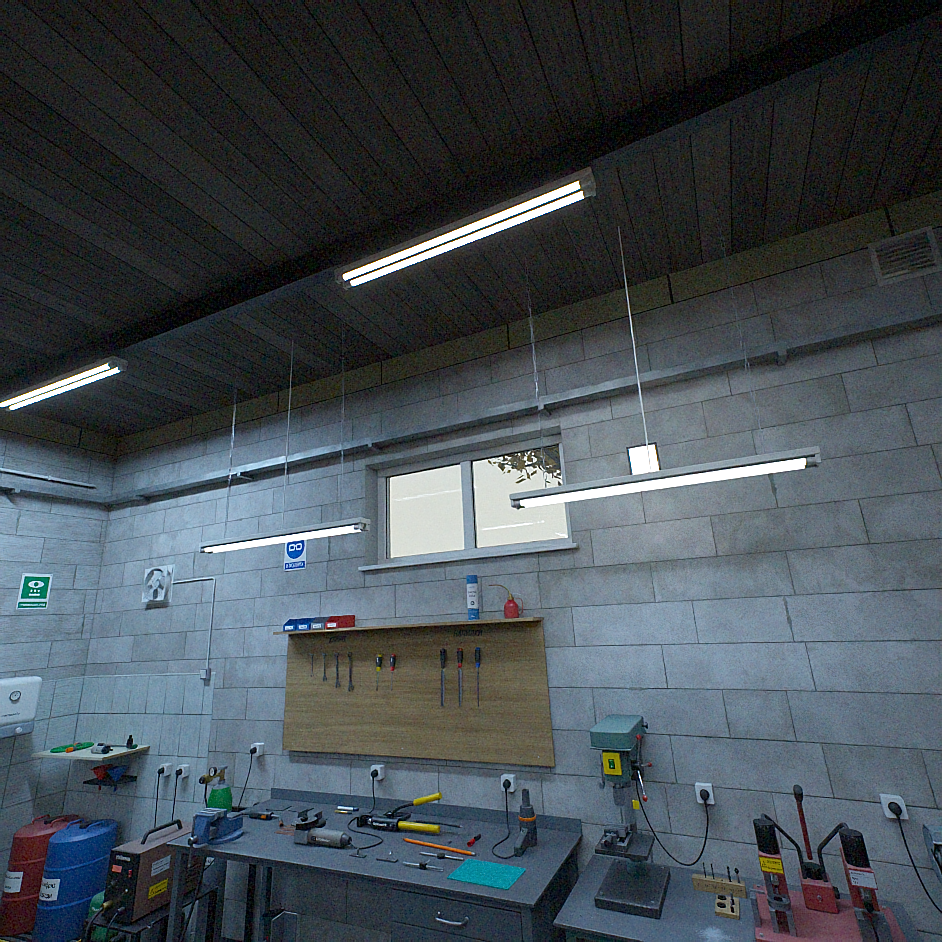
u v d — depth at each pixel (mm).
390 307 3183
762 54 1864
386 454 3625
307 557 3726
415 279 2939
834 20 1781
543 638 2846
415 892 2246
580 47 1809
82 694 4430
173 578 4276
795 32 1814
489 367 3415
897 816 2087
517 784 2777
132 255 2664
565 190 2091
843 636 2326
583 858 2574
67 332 3295
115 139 2059
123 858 2857
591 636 2775
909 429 2388
